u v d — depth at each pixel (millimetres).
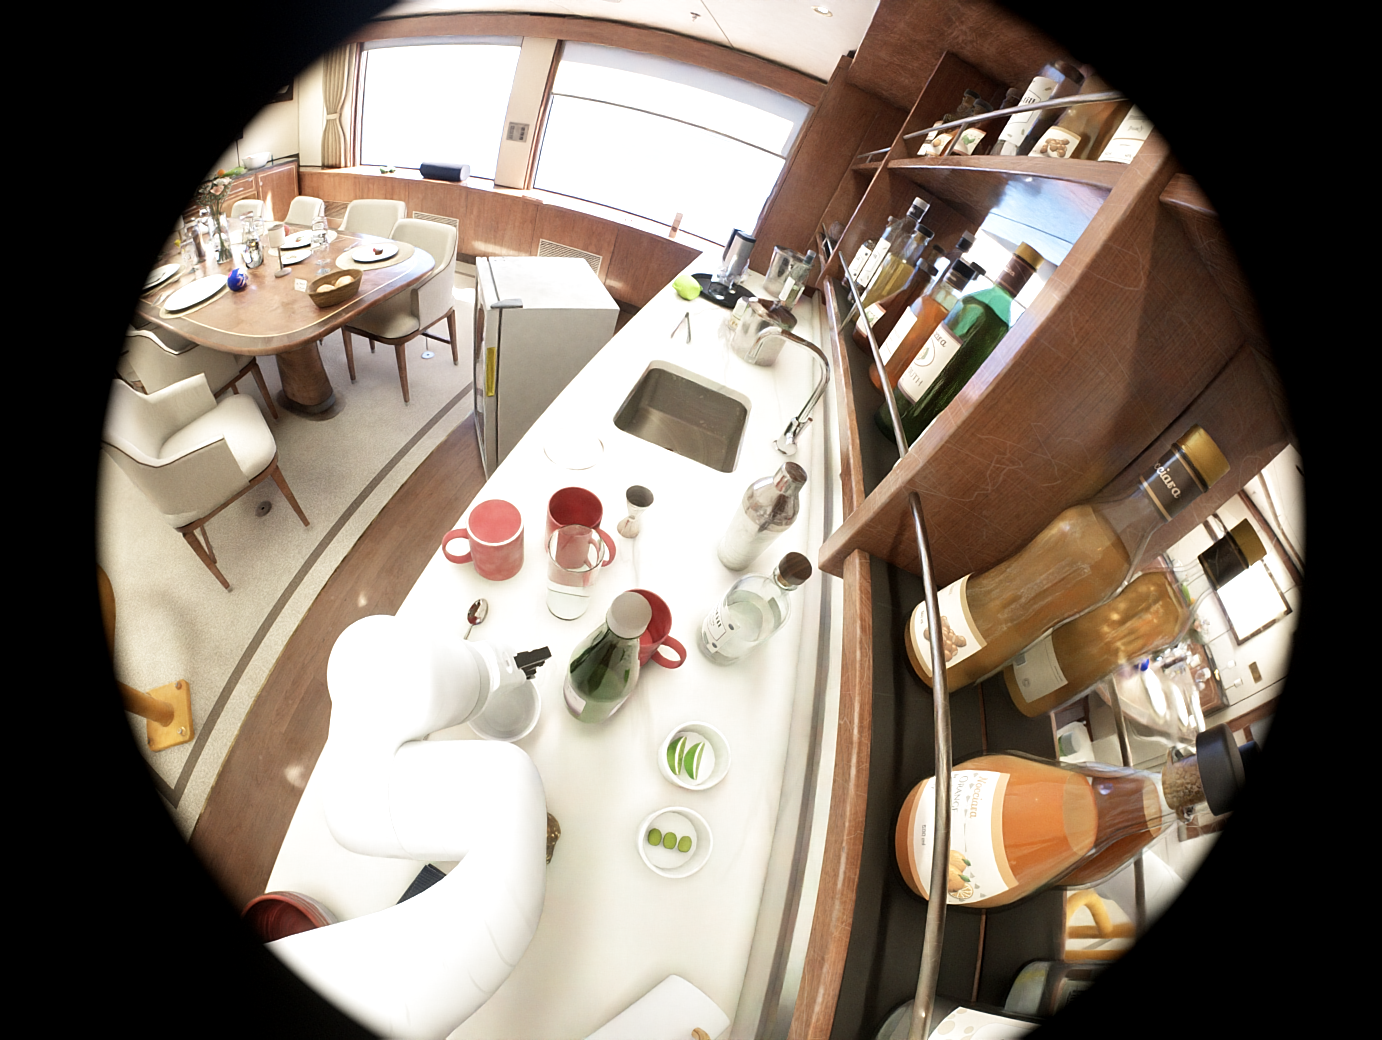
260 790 710
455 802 164
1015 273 323
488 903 110
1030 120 282
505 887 121
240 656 897
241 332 809
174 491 631
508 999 253
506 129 2121
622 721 522
